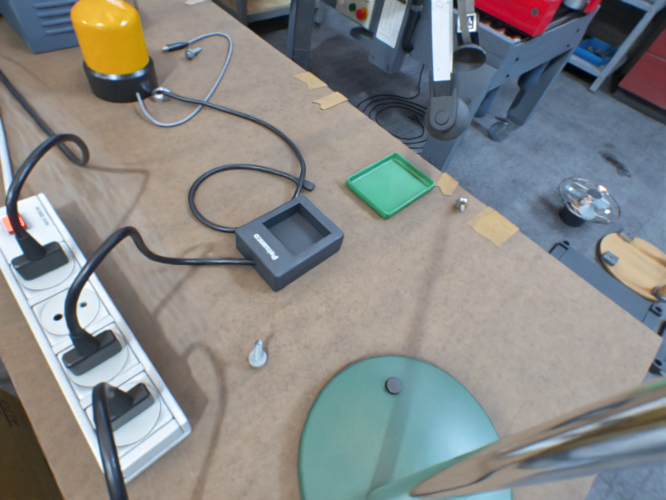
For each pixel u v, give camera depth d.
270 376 0.339
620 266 1.511
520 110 1.794
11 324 0.332
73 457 0.282
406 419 0.308
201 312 0.365
